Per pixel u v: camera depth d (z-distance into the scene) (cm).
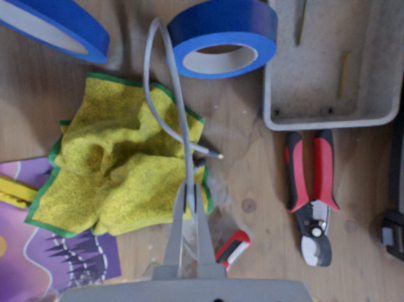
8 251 29.9
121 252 30.6
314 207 30.0
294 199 29.2
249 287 8.9
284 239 31.1
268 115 26.2
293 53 28.9
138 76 28.8
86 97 27.4
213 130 29.6
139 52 28.6
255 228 30.9
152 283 9.0
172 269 11.2
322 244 30.1
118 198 22.2
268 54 22.2
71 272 30.4
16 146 29.1
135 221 24.0
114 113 27.5
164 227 30.5
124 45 28.5
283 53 28.8
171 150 27.7
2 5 23.6
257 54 21.9
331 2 28.6
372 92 28.5
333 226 31.1
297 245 31.2
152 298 8.5
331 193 29.1
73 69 28.5
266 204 30.7
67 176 28.9
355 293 31.8
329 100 29.5
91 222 27.6
